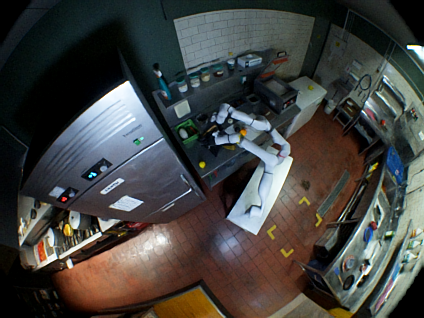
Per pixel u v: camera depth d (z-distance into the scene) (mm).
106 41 554
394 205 741
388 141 1191
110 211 741
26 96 328
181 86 1045
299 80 1931
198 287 1296
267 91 1524
